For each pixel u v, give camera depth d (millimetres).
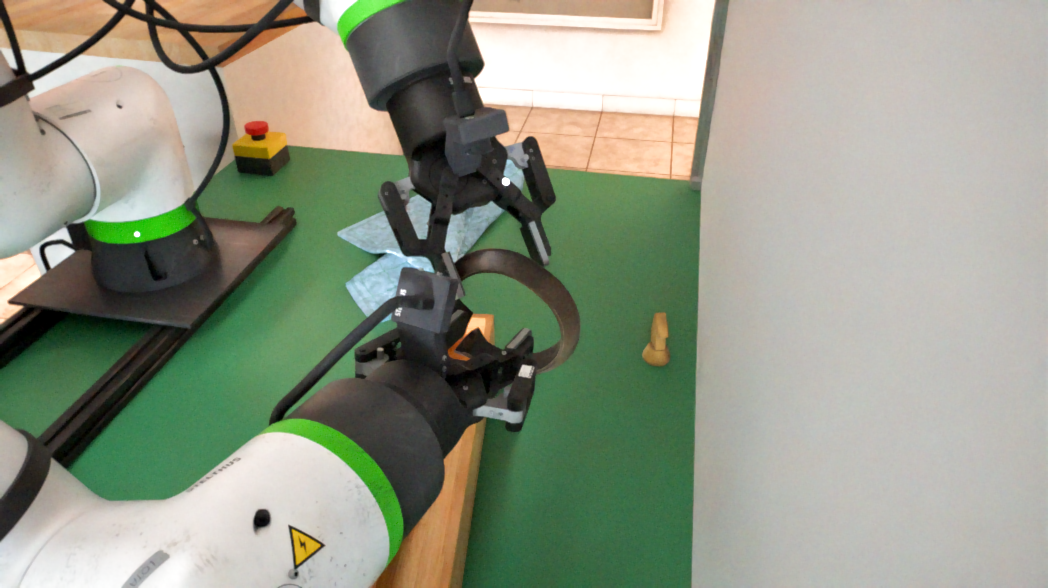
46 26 1444
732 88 848
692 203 1240
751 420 419
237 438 798
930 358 168
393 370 488
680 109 3572
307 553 351
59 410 834
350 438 408
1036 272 126
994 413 135
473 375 537
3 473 367
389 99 595
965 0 173
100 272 964
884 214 215
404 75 568
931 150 183
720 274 720
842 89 289
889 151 218
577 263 1086
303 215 1208
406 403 445
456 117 542
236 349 923
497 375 555
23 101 739
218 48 1343
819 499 251
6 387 866
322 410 425
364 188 1288
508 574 660
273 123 1547
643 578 657
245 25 743
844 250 256
